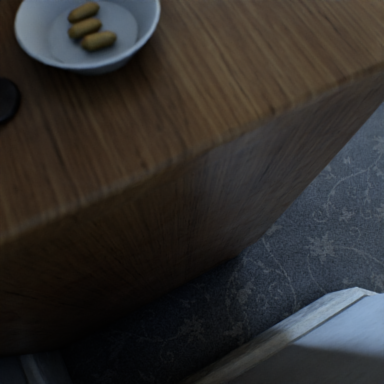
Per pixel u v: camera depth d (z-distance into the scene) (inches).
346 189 38.66
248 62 8.17
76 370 31.20
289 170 14.36
